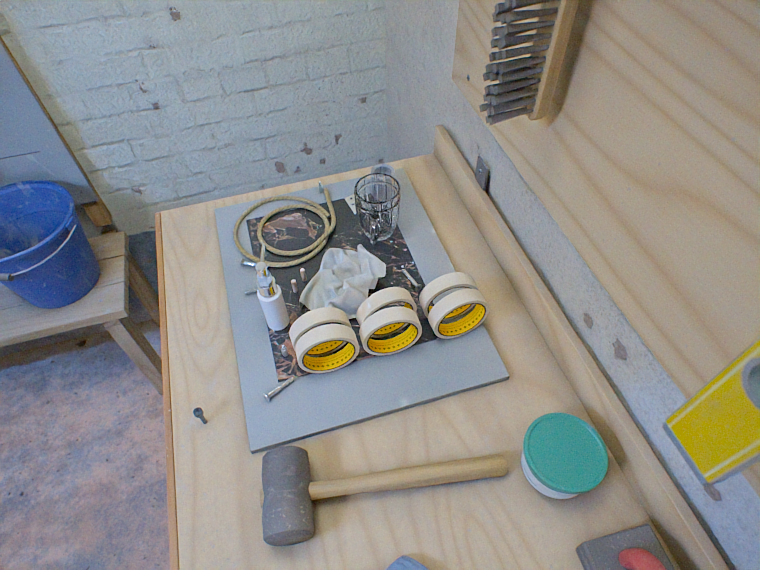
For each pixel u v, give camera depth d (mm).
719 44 409
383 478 671
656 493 634
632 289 586
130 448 1635
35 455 1633
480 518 669
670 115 473
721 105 420
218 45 1253
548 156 688
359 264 904
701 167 454
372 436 740
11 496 1558
